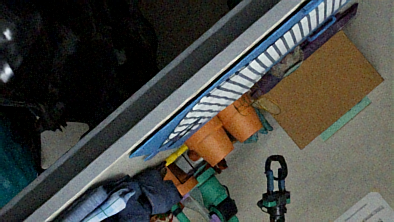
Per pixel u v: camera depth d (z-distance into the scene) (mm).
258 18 2061
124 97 3627
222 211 3420
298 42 2668
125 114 2089
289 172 3967
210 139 2820
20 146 3395
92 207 2098
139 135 2046
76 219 2102
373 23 3935
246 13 2063
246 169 3985
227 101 2572
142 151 2150
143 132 2045
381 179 3928
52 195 2105
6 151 3338
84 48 2786
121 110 2090
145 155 2412
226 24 2068
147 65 3636
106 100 3615
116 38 3560
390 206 3924
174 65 2079
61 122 2474
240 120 2870
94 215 2105
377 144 3931
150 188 2648
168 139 2310
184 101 2037
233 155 3991
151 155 2389
